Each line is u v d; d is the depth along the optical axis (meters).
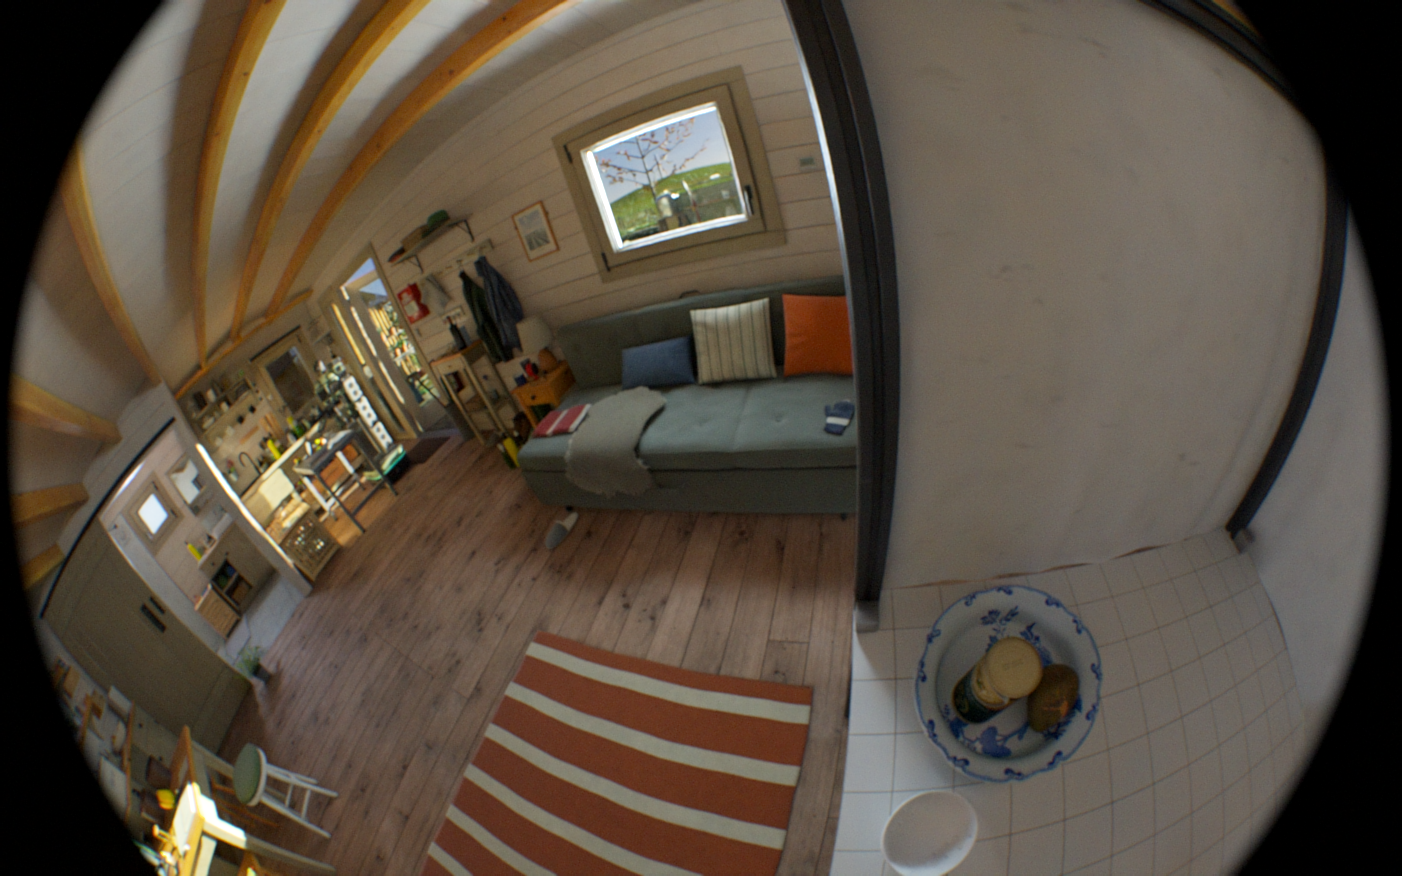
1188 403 0.237
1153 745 0.164
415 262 2.490
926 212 0.261
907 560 0.528
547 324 2.575
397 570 2.123
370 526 2.713
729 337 1.871
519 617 1.631
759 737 1.002
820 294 1.757
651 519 1.969
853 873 0.250
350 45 0.508
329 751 0.994
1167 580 0.324
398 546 2.350
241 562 2.150
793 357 1.797
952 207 0.250
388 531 2.559
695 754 0.999
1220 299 0.149
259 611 2.041
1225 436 0.221
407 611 1.790
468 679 1.375
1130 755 0.181
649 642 1.401
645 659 1.333
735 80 1.351
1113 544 0.403
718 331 1.885
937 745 0.320
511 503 2.414
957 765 0.289
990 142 0.203
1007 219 0.239
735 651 1.287
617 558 1.808
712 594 1.518
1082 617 0.385
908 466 0.425
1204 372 0.206
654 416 1.894
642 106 1.524
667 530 1.878
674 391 2.052
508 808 0.877
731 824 0.782
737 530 1.762
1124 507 0.361
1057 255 0.236
